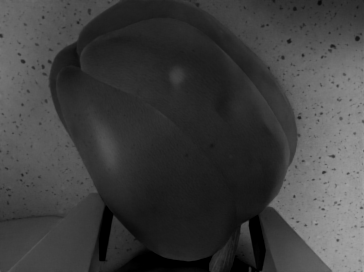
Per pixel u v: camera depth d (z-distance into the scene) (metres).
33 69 0.244
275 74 0.242
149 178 0.188
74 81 0.184
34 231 0.280
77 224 0.201
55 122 0.258
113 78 0.180
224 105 0.184
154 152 0.184
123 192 0.192
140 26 0.183
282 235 0.215
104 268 0.310
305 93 0.247
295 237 0.215
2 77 0.246
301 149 0.264
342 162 0.267
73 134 0.194
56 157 0.269
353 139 0.260
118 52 0.179
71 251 0.184
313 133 0.258
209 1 0.225
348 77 0.242
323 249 0.299
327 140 0.260
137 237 0.210
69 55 0.197
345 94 0.247
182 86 0.178
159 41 0.178
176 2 0.196
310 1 0.224
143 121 0.181
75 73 0.185
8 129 0.261
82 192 0.281
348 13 0.227
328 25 0.230
